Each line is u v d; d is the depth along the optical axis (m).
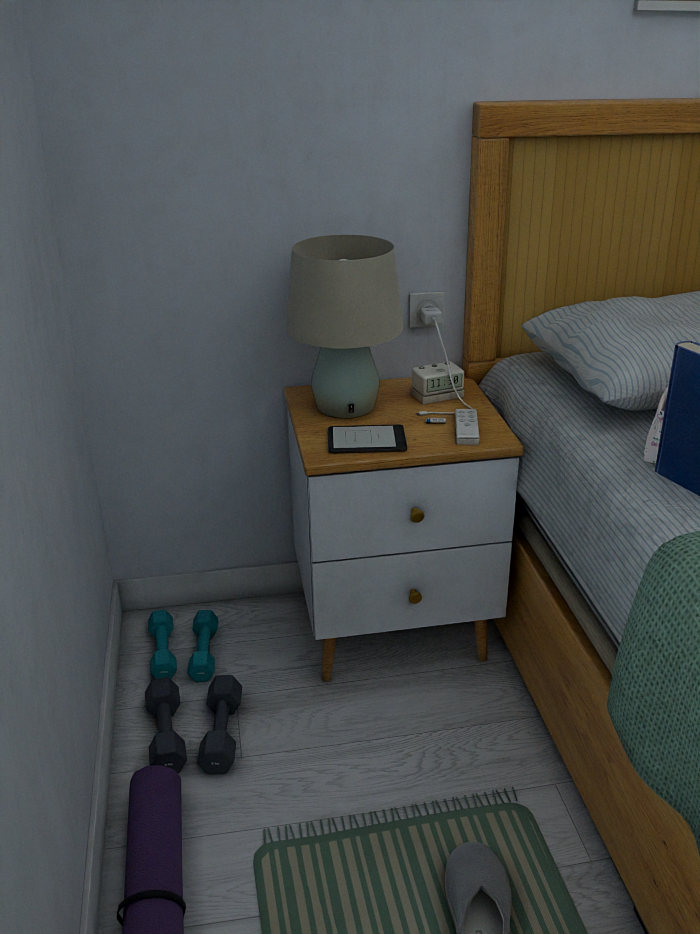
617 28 1.886
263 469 2.235
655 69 1.940
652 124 1.935
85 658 1.778
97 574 2.051
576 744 1.757
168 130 1.831
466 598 1.998
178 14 1.734
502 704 2.024
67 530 1.717
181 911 1.516
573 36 1.879
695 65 1.950
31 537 1.394
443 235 2.035
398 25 1.812
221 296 2.013
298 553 2.206
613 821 1.604
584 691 1.693
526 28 1.856
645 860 1.481
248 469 2.227
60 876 1.345
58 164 1.824
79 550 1.834
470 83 1.890
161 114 1.815
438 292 2.089
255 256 1.985
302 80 1.831
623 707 1.365
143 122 1.816
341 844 1.686
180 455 2.178
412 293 2.081
